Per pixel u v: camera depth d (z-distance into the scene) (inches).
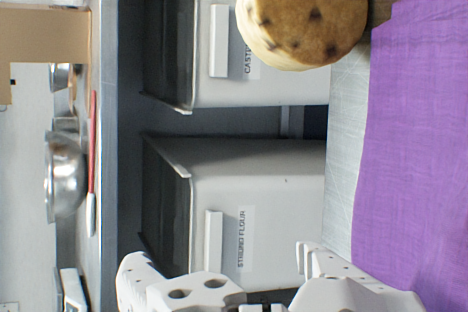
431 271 9.45
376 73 13.92
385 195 13.53
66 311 72.29
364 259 14.07
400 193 13.14
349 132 15.53
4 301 88.83
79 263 83.67
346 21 14.24
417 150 12.60
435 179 12.00
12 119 85.11
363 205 14.02
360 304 6.62
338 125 16.05
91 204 64.11
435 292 9.22
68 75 74.31
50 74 79.40
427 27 12.21
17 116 85.22
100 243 62.91
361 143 15.00
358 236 14.13
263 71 64.87
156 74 77.27
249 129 94.44
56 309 73.77
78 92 79.80
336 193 16.23
